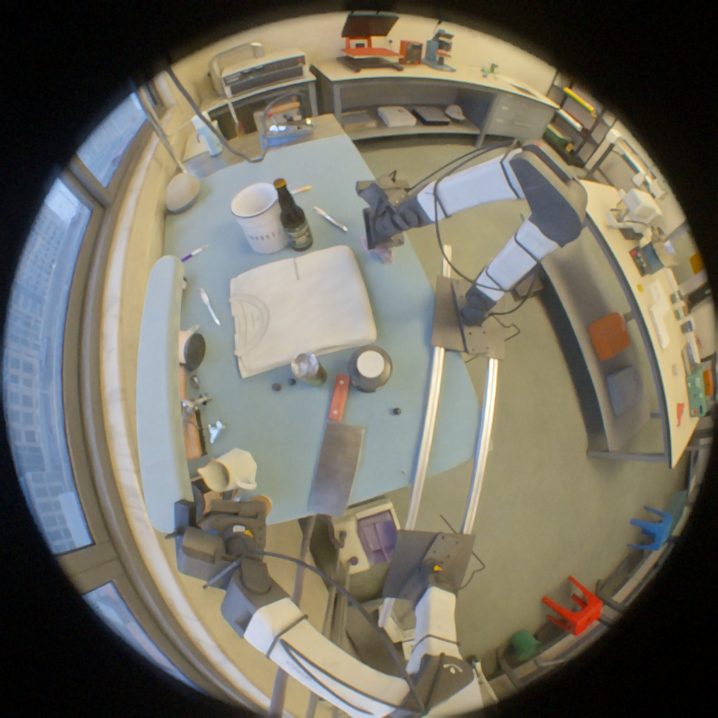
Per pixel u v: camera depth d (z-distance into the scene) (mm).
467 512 527
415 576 480
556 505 1334
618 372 1197
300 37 843
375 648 991
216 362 607
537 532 1302
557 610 978
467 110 1717
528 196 228
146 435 363
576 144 1837
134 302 546
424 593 374
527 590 1212
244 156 576
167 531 334
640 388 1163
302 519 1334
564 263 1401
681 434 649
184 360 535
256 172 737
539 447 1411
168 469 354
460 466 1398
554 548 1270
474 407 589
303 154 752
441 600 327
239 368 605
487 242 1682
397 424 582
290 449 571
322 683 122
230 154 784
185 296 643
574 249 1431
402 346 616
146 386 379
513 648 1050
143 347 393
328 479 547
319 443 574
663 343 734
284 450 570
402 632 952
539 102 1195
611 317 1217
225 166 767
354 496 552
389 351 614
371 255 663
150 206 644
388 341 618
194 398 542
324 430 579
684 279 1804
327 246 668
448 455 569
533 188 214
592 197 893
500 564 1268
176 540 295
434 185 326
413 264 658
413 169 1823
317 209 683
